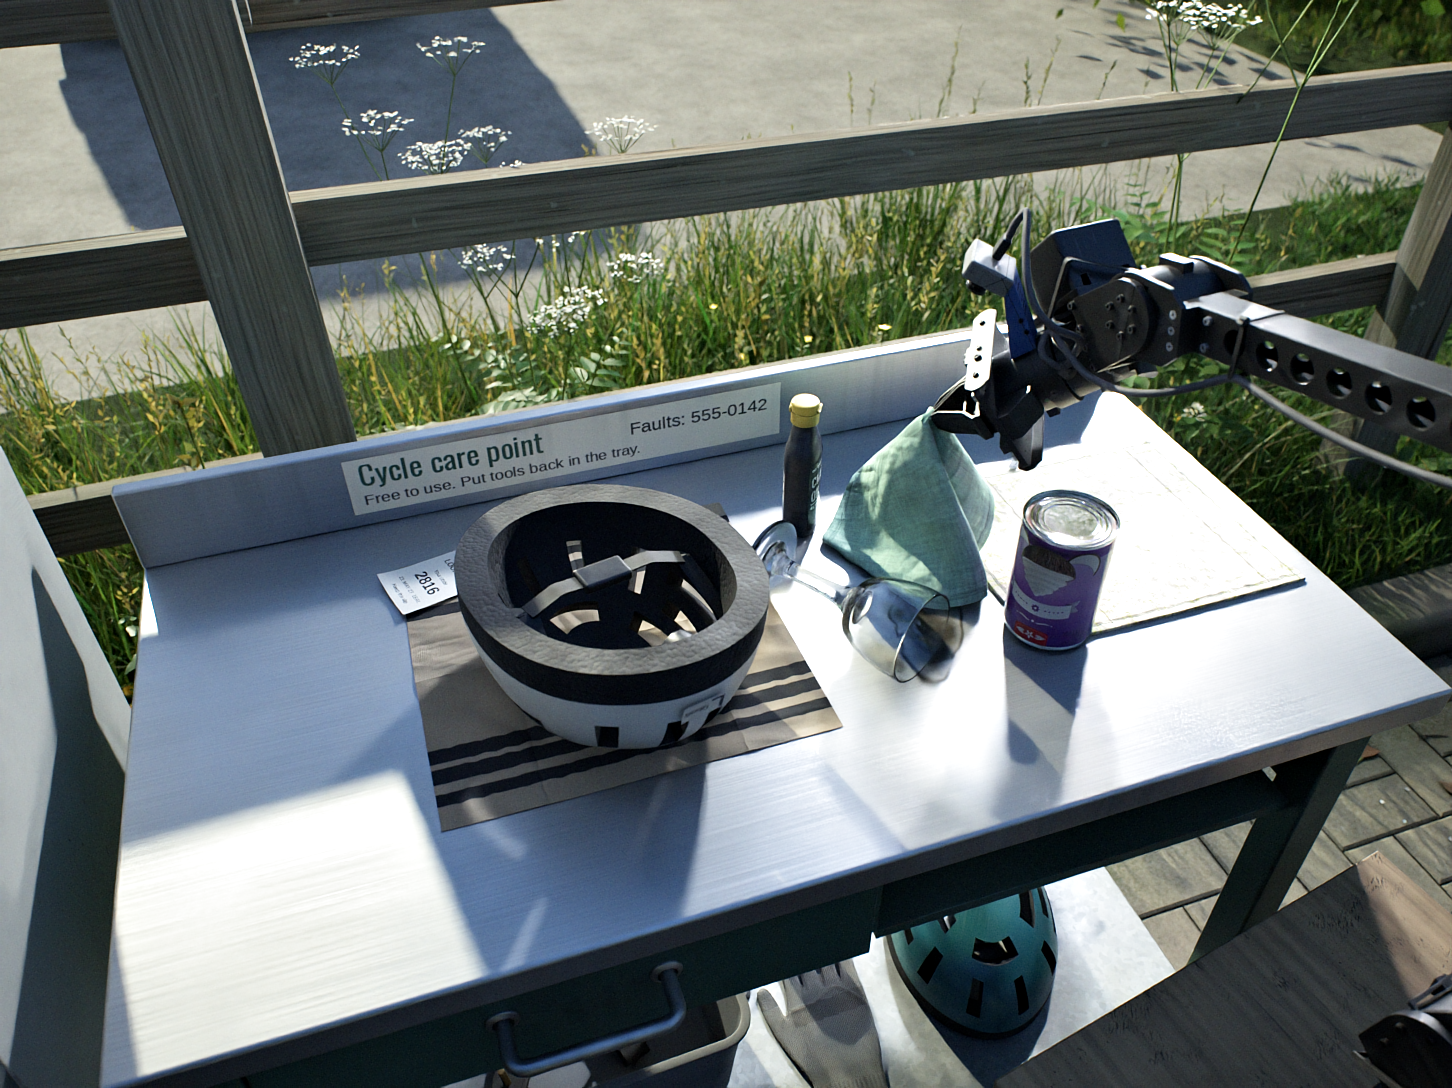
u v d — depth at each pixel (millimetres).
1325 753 969
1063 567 873
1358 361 643
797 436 991
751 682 908
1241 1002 890
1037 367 872
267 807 817
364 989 709
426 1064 802
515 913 750
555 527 940
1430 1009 697
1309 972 909
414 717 883
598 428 1083
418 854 786
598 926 742
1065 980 1328
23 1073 731
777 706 889
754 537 1051
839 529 1057
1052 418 1201
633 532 934
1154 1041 867
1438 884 1755
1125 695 896
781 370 1116
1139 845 989
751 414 1131
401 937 737
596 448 1096
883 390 1167
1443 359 2653
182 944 733
